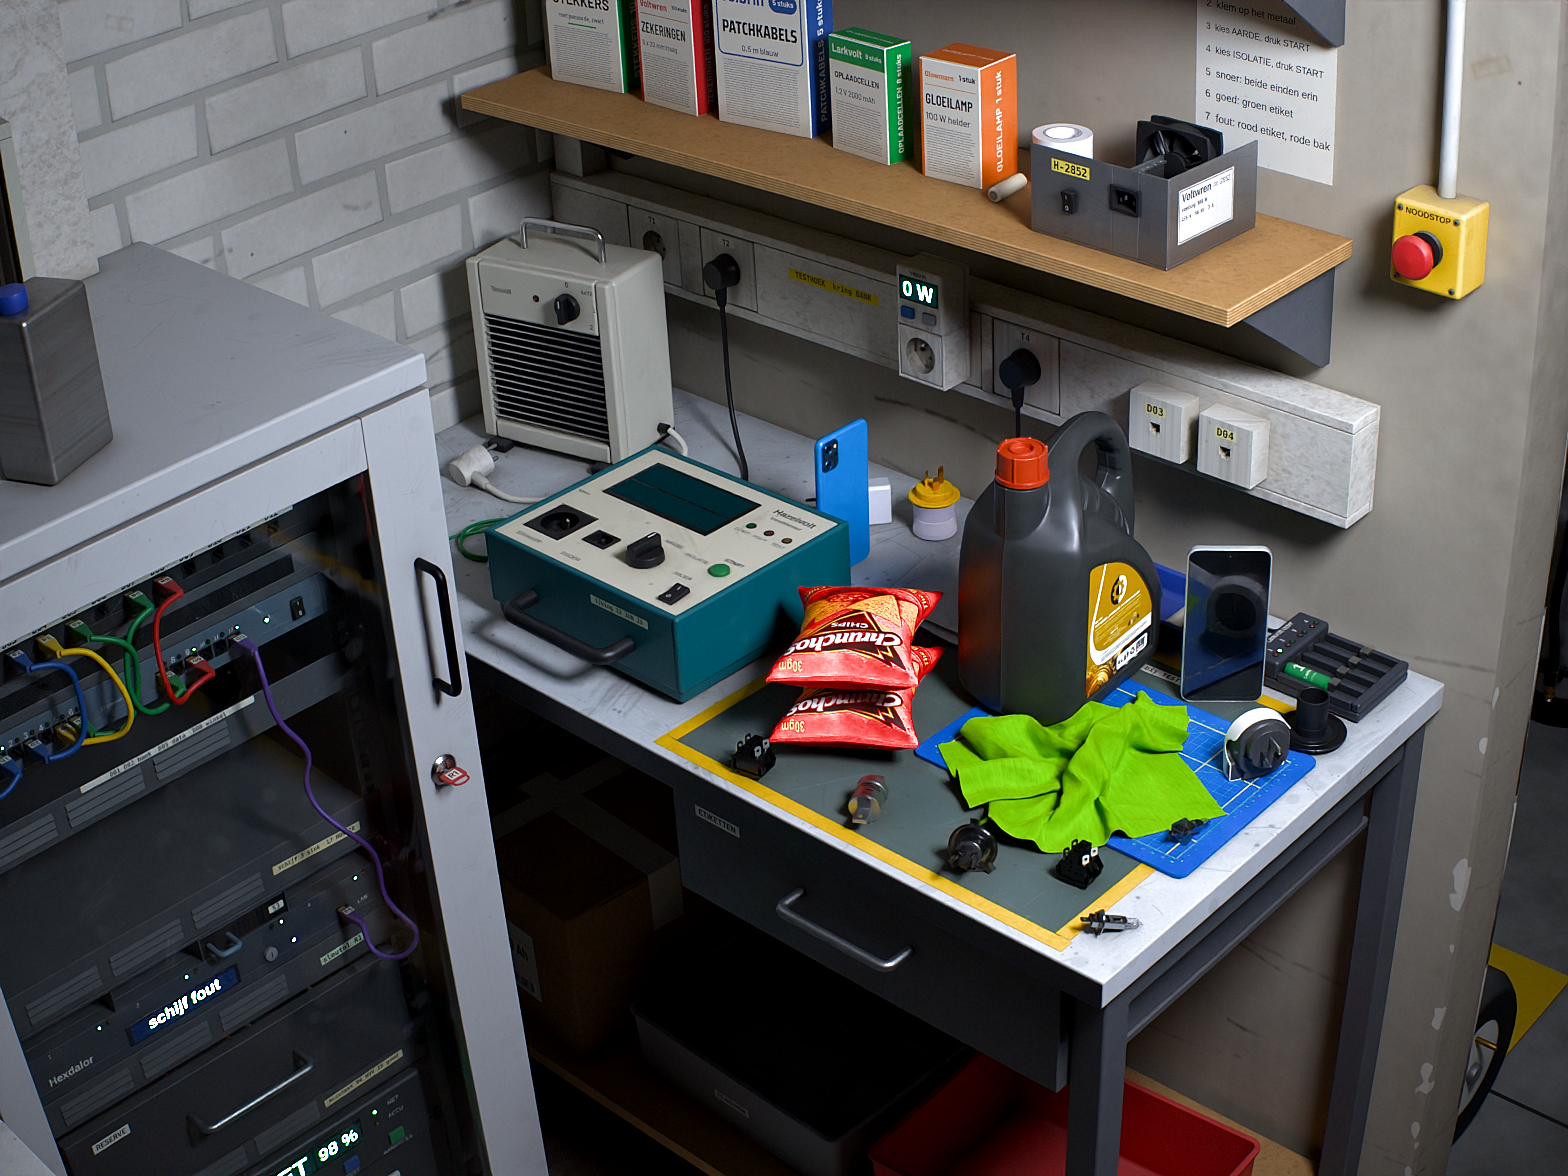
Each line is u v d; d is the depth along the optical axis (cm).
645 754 205.6
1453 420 195.5
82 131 215.2
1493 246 185.1
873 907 191.9
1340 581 212.4
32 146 205.8
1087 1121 185.2
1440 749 211.5
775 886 201.0
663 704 211.3
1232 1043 249.5
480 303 251.2
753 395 263.0
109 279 215.1
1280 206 199.6
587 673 216.6
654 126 228.9
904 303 224.8
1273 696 207.2
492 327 253.2
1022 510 193.6
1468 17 177.3
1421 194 184.7
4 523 170.6
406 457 196.4
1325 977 234.9
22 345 169.0
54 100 205.9
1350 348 200.6
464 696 211.4
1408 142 186.9
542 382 253.0
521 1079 235.9
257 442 183.5
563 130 233.2
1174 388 210.4
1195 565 199.7
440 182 252.9
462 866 218.6
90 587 175.1
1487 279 186.9
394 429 194.4
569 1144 278.1
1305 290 194.5
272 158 234.2
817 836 192.3
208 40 222.7
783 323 245.8
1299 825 191.8
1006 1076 254.1
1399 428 200.2
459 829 216.7
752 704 210.6
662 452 234.6
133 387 191.7
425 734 209.1
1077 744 197.5
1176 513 224.0
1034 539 194.8
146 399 189.3
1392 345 197.1
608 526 221.2
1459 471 197.3
